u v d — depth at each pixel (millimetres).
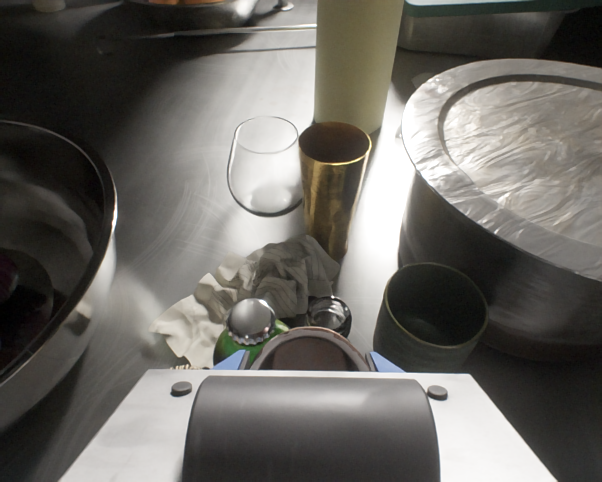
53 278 447
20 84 716
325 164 363
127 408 118
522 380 386
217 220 513
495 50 795
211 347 397
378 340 361
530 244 281
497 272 333
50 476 327
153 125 643
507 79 439
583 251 278
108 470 93
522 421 362
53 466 332
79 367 386
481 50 800
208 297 430
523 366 395
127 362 390
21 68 753
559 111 404
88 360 390
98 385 375
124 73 748
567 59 2739
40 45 814
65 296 429
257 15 930
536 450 346
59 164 462
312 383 103
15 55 784
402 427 93
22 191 495
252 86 726
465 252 347
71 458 335
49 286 442
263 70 765
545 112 402
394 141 628
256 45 831
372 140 629
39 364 295
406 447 91
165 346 401
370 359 186
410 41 811
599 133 380
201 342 392
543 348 370
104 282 358
